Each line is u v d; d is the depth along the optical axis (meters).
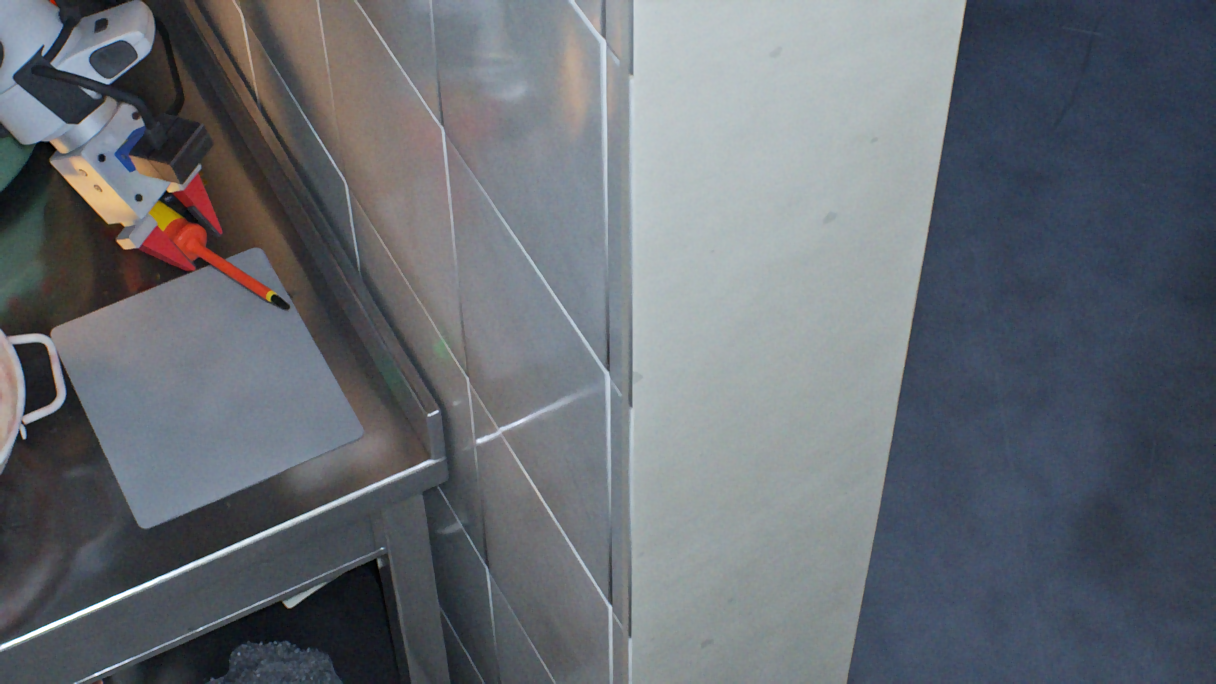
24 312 1.675
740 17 0.929
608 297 1.087
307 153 1.639
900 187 1.093
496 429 1.425
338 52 1.409
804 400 1.207
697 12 0.913
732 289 1.086
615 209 1.015
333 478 1.578
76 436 1.603
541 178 1.104
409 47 1.239
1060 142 2.567
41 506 1.566
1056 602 2.186
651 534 1.236
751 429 1.202
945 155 2.557
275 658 1.964
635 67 0.920
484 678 1.851
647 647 1.343
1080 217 2.496
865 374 1.220
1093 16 2.697
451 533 1.719
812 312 1.141
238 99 1.729
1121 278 2.440
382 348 1.585
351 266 1.621
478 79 1.137
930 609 2.184
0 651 1.494
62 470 1.585
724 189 1.019
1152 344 2.383
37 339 1.548
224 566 1.551
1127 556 2.217
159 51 1.846
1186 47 2.663
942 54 1.024
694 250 1.044
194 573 1.539
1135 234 2.479
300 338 1.654
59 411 1.617
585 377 1.178
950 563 2.217
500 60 1.087
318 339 1.655
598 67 0.957
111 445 1.596
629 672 1.361
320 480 1.577
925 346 2.386
